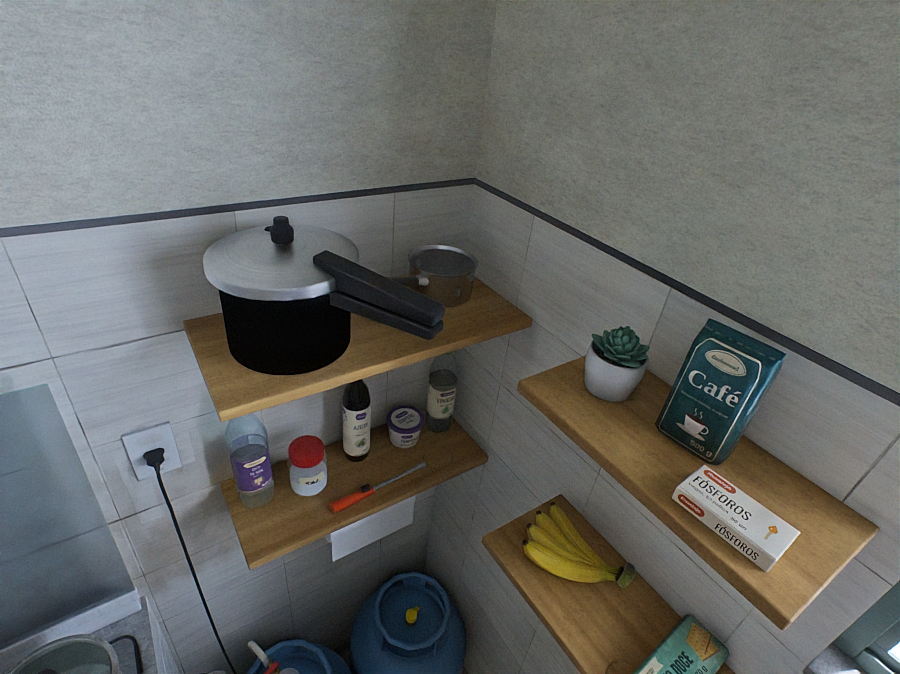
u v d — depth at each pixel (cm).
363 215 94.7
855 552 54.0
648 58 66.9
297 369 75.2
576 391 72.6
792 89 54.3
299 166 83.3
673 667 73.7
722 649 76.6
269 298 66.1
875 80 48.6
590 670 77.0
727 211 63.1
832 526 56.5
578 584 88.5
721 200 63.4
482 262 109.4
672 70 64.6
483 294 102.8
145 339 84.1
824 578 51.0
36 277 71.0
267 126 77.3
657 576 88.0
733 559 51.8
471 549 147.6
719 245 65.0
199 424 98.6
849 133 51.2
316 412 114.2
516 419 112.8
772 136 56.9
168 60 66.4
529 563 91.0
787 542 51.5
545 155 86.5
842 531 56.1
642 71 68.0
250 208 82.1
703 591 80.4
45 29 58.9
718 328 58.9
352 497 106.5
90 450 88.9
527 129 88.6
